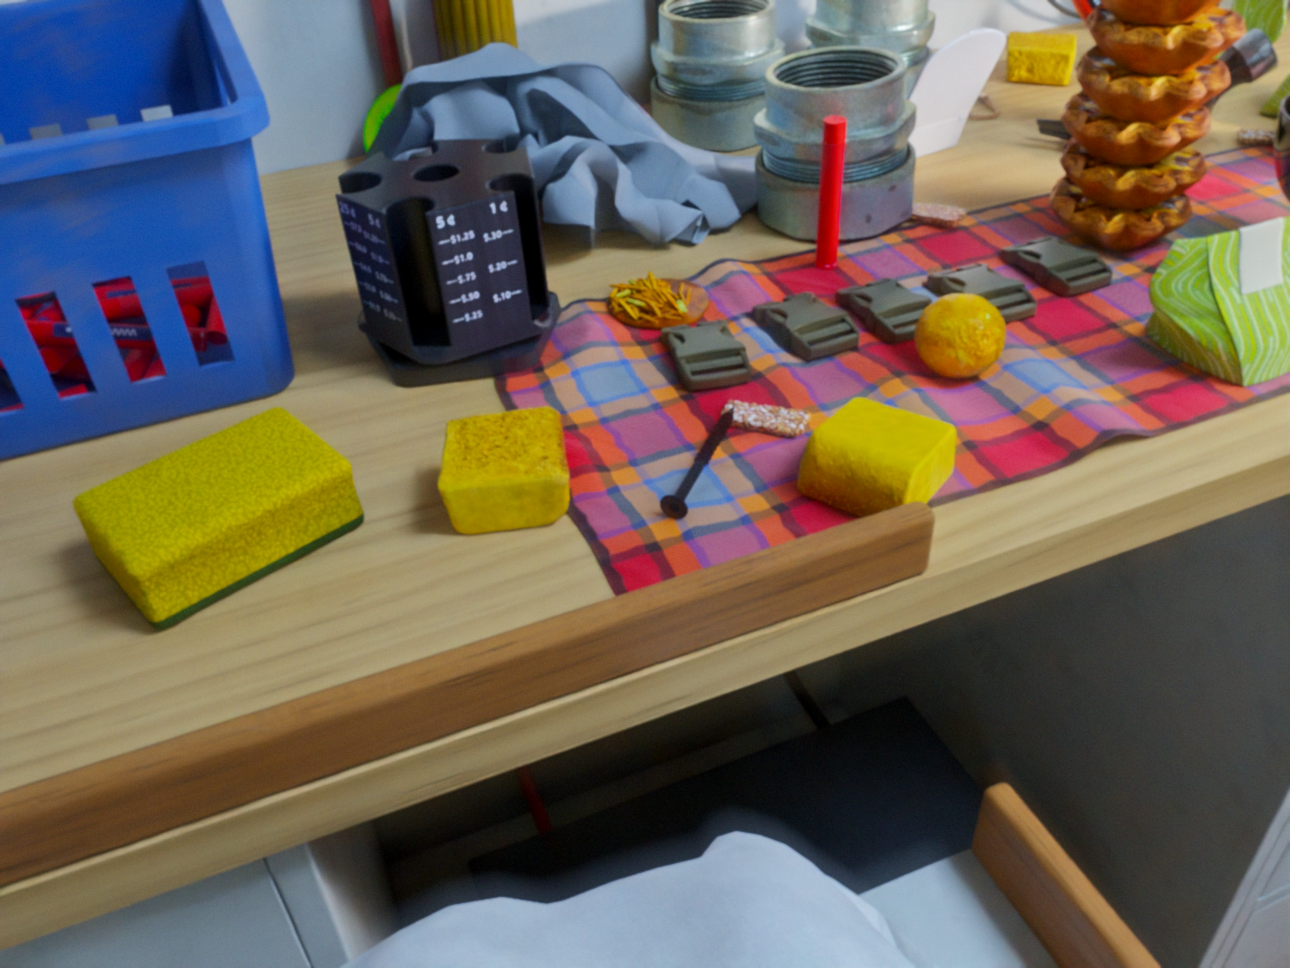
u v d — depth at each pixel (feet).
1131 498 1.453
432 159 1.742
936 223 2.098
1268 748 2.383
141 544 1.293
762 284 1.939
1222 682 2.457
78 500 1.370
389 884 3.702
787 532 1.425
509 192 1.614
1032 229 2.082
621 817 3.095
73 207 1.446
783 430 1.580
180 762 1.060
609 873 2.958
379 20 2.354
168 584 1.311
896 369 1.676
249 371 1.692
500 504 1.422
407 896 3.886
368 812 1.196
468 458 1.443
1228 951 2.822
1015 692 3.257
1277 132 1.869
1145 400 1.622
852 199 2.011
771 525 1.438
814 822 3.055
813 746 3.261
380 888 2.893
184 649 1.310
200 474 1.392
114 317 1.842
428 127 2.072
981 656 3.380
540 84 2.073
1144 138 1.850
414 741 1.166
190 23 2.038
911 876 1.758
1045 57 2.659
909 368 1.692
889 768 3.187
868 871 2.929
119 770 1.049
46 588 1.407
